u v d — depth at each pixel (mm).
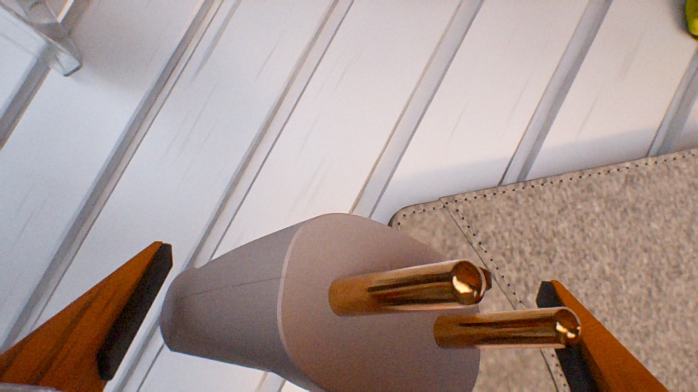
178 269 266
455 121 276
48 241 267
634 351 237
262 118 275
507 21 282
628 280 241
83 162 271
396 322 106
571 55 293
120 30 280
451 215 244
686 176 246
